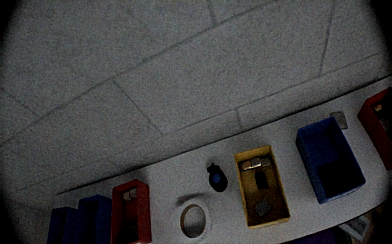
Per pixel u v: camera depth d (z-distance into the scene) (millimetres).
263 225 412
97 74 350
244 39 342
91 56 320
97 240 530
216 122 531
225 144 590
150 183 625
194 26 310
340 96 526
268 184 488
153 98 422
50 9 247
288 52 378
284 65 404
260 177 492
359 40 371
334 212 403
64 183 698
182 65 366
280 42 357
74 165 600
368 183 396
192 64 368
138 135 523
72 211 632
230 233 471
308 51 382
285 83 449
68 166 600
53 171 613
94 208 627
